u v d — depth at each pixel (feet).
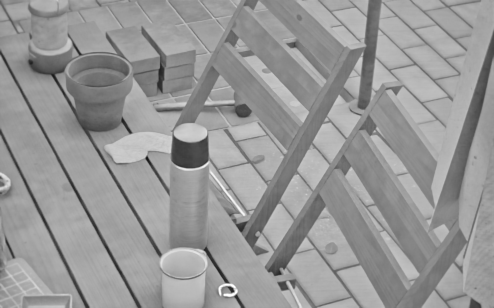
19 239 7.679
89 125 8.656
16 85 9.672
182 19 15.082
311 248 11.624
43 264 7.498
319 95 9.085
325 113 9.132
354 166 8.570
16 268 7.441
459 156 5.246
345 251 11.586
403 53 14.643
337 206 8.606
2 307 7.155
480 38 5.003
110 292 7.321
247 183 12.392
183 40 13.636
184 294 7.078
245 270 7.545
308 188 12.374
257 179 12.456
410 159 8.078
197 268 7.255
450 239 7.540
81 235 7.740
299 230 8.983
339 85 9.052
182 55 13.458
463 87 5.153
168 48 13.479
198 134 7.255
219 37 14.735
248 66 9.853
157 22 13.937
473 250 4.833
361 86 13.423
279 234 11.754
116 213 7.938
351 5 15.555
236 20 10.061
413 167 8.030
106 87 8.397
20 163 8.331
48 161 8.365
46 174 8.243
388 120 8.391
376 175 8.334
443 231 11.913
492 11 4.902
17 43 9.619
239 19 10.032
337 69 8.989
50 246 7.639
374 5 12.861
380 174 8.300
